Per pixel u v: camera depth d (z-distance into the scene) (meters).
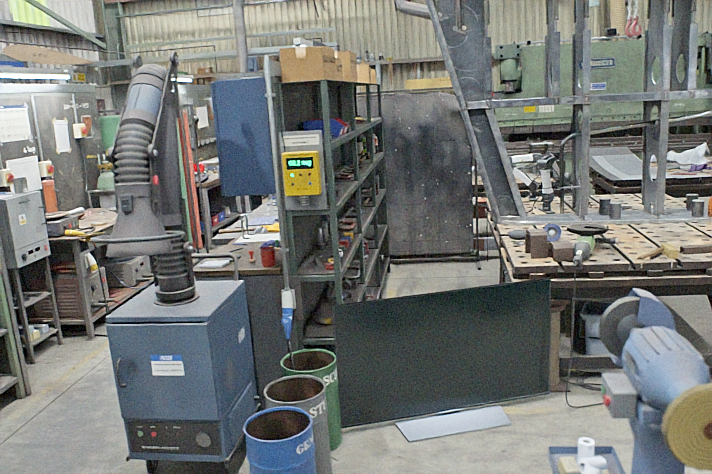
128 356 2.857
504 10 11.250
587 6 4.026
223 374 2.937
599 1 11.013
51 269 5.294
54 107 5.794
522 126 9.527
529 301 3.447
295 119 3.578
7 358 3.999
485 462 3.037
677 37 4.228
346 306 3.236
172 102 2.883
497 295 3.399
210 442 2.915
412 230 6.470
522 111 9.451
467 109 4.430
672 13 4.271
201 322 3.035
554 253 3.504
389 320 3.301
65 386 4.170
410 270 6.396
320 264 3.500
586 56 4.088
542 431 3.273
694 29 3.947
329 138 3.161
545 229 3.949
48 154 5.685
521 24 11.246
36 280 5.015
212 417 2.875
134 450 2.988
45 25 10.218
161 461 3.216
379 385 3.366
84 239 4.824
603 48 9.103
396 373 3.371
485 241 6.509
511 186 4.433
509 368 3.508
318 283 4.076
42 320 5.052
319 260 3.570
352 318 3.256
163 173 2.877
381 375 3.356
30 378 4.326
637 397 1.613
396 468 3.038
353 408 3.362
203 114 9.539
